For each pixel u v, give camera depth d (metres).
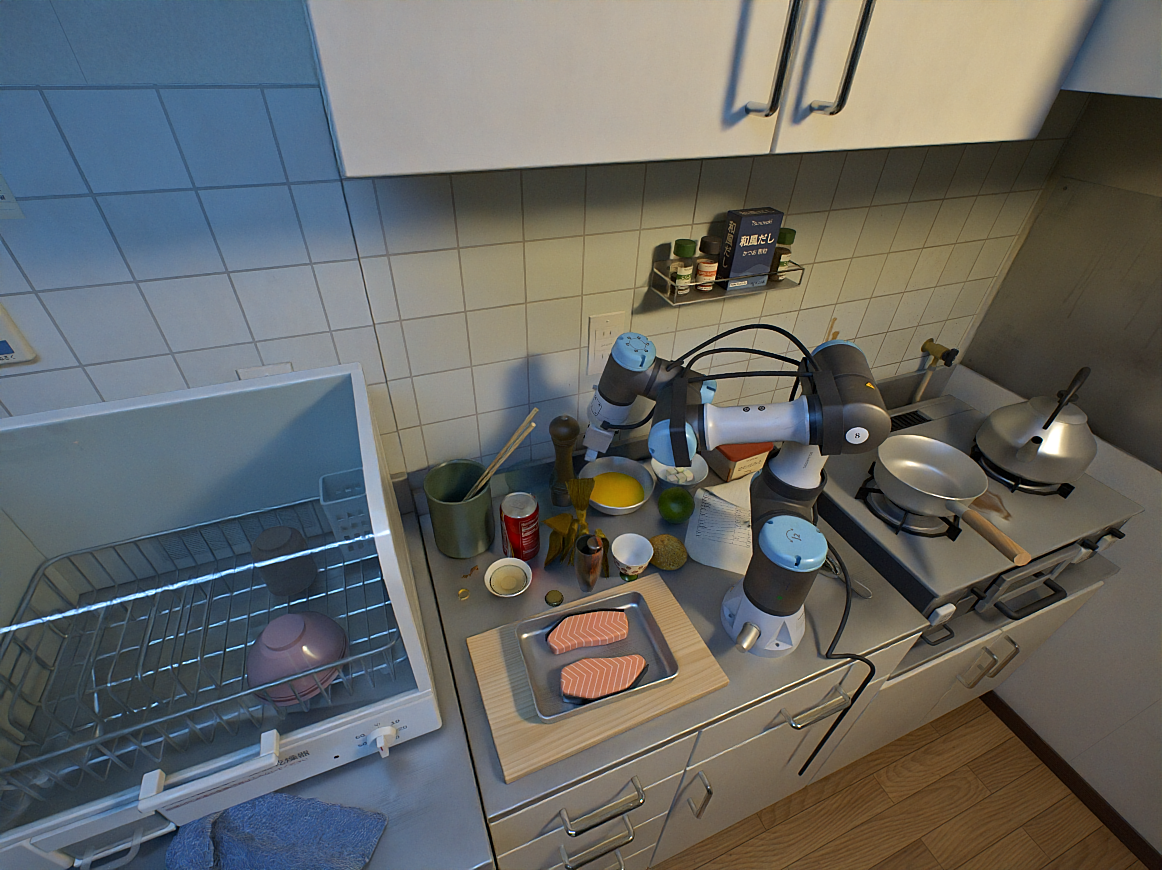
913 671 1.043
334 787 0.645
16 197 0.568
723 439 0.673
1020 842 1.300
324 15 0.321
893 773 1.415
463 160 0.395
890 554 0.983
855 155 0.941
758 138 0.474
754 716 0.804
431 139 0.380
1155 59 0.507
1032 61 0.537
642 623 0.834
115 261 0.631
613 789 0.754
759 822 1.320
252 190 0.641
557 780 0.674
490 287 0.829
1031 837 1.309
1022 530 1.029
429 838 0.607
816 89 0.467
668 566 0.925
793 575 0.721
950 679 1.200
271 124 0.612
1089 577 1.169
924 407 1.363
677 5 0.389
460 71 0.363
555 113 0.400
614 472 1.098
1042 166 1.136
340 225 0.698
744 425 0.657
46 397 0.687
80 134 0.558
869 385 0.631
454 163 0.394
